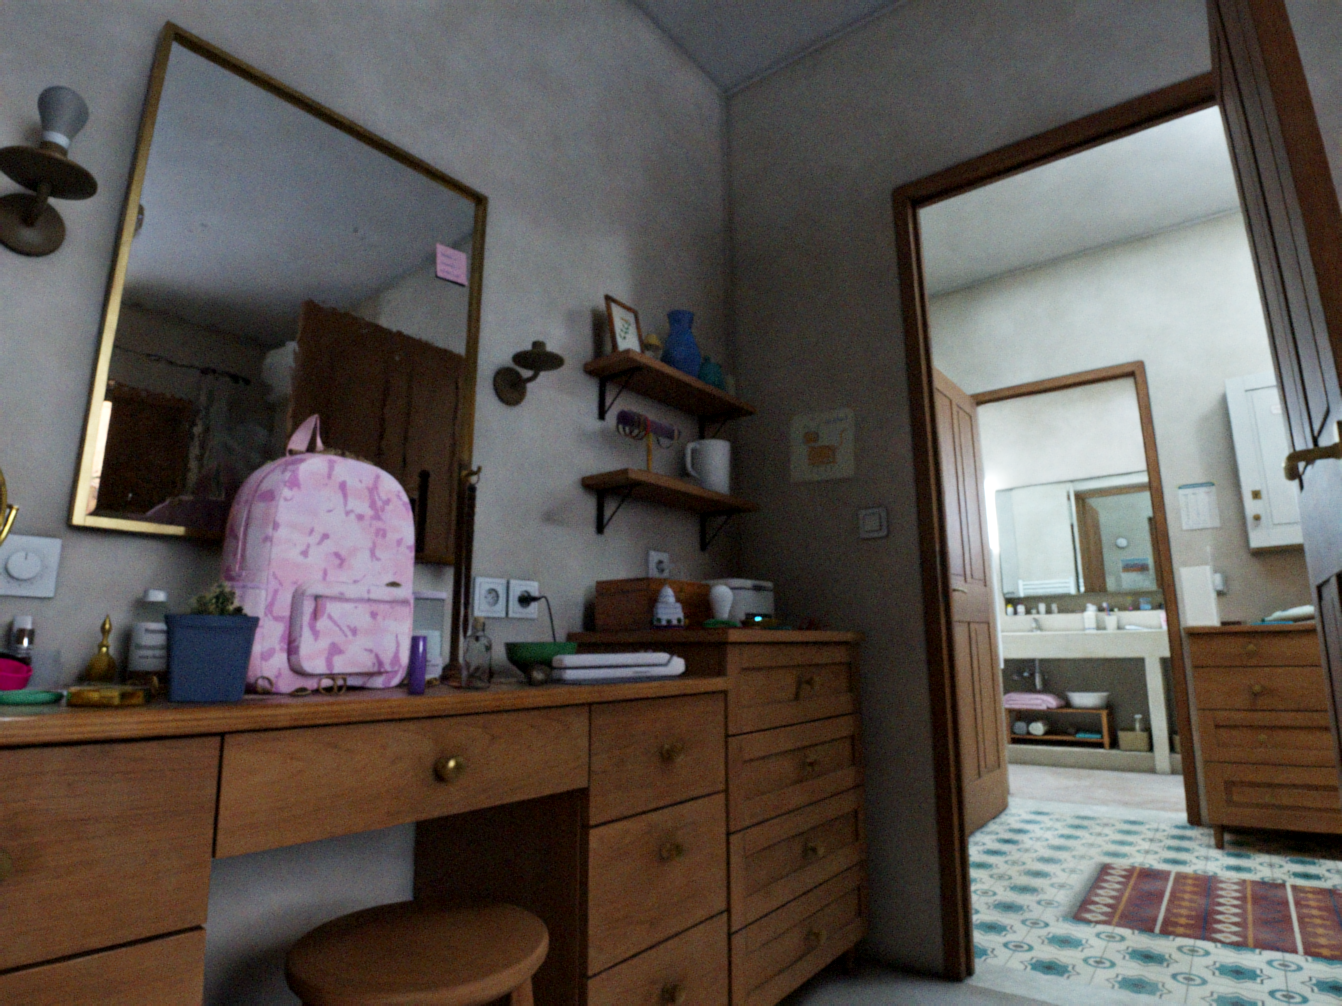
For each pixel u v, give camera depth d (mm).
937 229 3500
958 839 1781
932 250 3692
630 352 1758
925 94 2119
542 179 1822
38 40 1000
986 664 3481
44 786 584
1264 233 1264
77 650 966
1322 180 846
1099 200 3241
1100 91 1805
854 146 2248
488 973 800
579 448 1808
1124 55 1778
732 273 2478
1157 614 4704
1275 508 2868
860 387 2112
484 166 1673
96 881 602
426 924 943
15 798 567
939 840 1781
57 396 982
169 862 649
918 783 1836
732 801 1381
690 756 1275
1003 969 1752
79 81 1040
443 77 1607
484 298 1627
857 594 2020
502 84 1751
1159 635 4352
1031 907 2170
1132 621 4789
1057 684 5017
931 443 1983
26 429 950
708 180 2468
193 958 651
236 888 1081
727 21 2300
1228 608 3085
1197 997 1555
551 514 1706
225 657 748
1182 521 3244
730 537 2292
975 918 2098
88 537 993
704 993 1222
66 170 903
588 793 1079
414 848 1324
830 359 2188
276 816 730
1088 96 1822
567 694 1043
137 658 962
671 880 1194
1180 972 1683
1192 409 3283
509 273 1695
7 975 544
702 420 2241
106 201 1056
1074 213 3347
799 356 2259
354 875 1229
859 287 2163
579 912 1058
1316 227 845
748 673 1492
